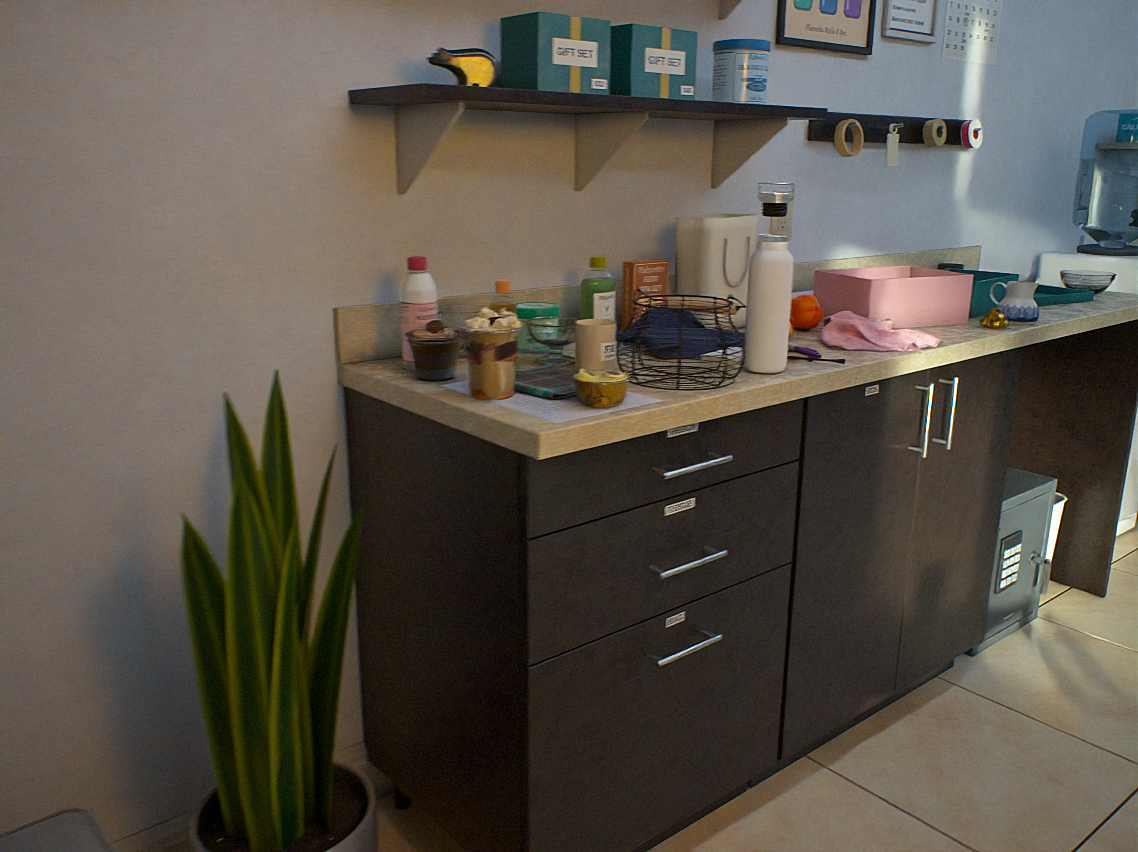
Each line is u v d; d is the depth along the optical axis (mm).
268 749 1424
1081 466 2895
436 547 1578
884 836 1876
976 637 2397
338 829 1535
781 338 1647
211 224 1534
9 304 1378
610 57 1819
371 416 1676
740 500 1672
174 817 1706
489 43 1786
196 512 1617
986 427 2197
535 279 1969
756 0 2206
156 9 1419
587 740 1548
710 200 2247
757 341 1649
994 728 2236
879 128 2575
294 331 1660
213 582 1370
